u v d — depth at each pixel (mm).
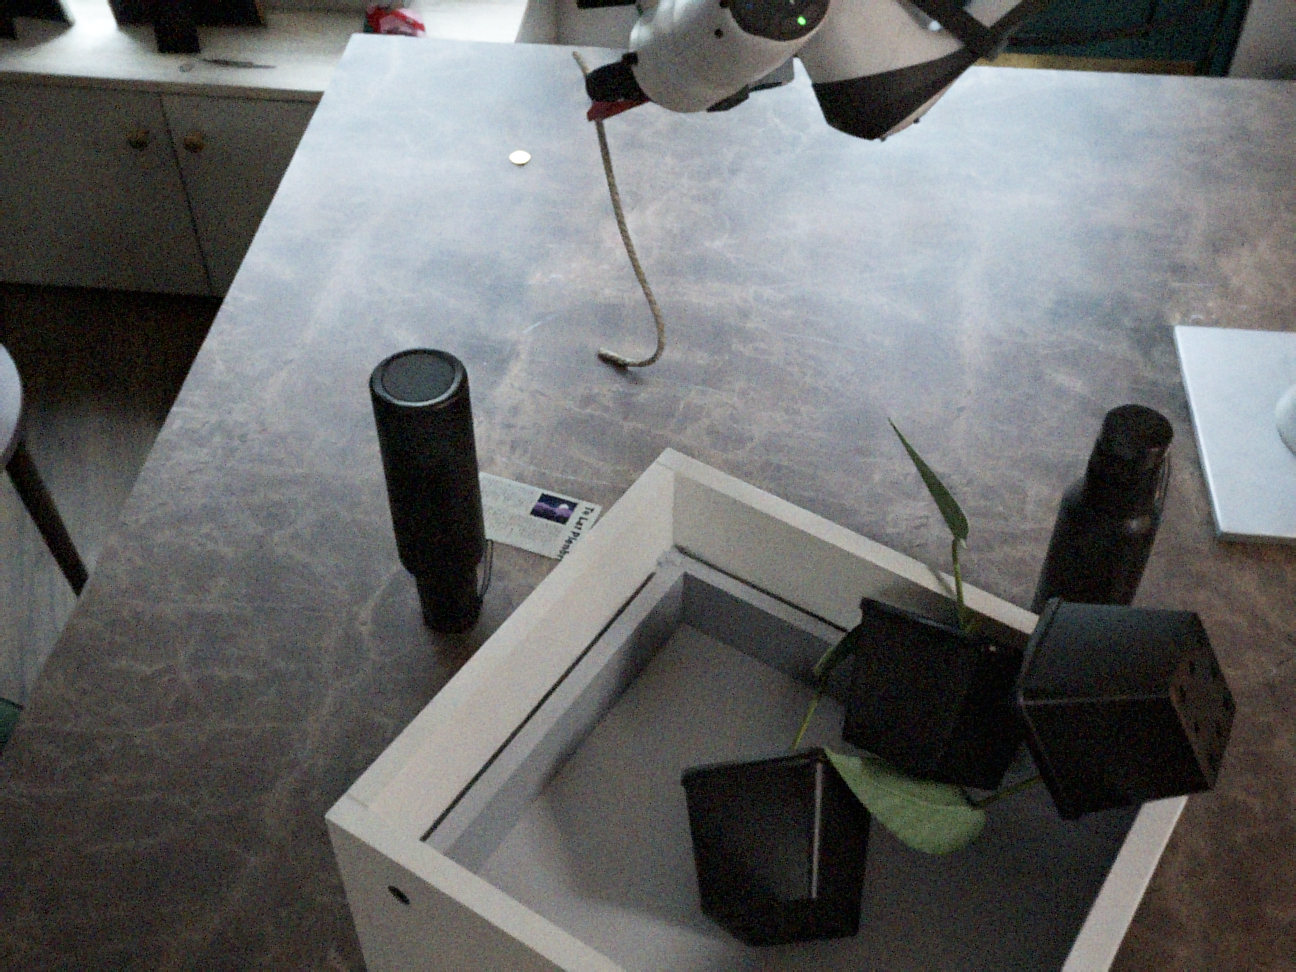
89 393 2536
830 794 818
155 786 1170
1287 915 1093
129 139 2440
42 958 1070
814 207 1716
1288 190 1736
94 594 1307
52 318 2677
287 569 1327
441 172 1766
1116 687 746
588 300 1596
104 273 2691
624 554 938
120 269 2680
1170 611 781
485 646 854
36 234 2644
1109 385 1499
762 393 1491
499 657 849
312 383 1502
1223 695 787
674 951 855
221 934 1082
